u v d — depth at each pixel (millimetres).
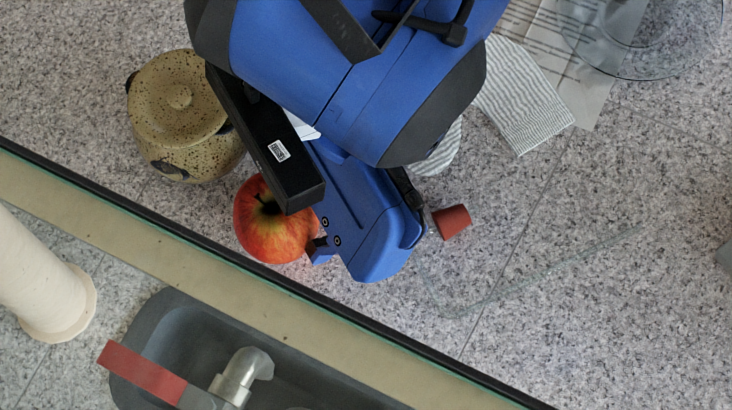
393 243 934
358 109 768
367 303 1042
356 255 959
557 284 1029
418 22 763
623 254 1031
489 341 1020
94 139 1122
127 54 1146
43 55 1157
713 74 1074
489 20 819
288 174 869
